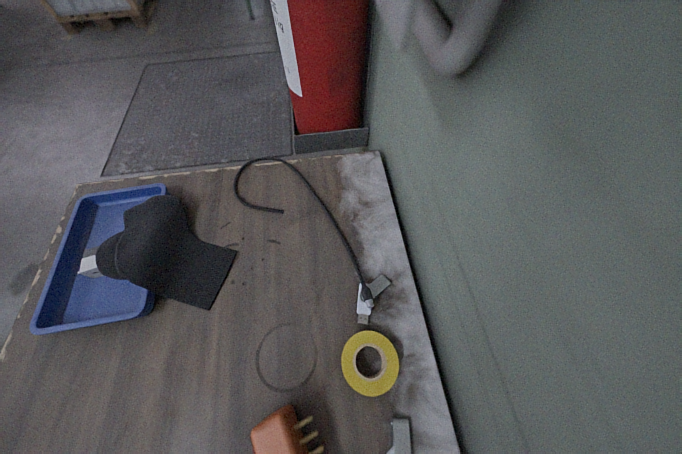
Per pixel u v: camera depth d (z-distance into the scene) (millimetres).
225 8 2626
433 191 261
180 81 2056
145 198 396
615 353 105
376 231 361
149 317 315
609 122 97
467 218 204
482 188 180
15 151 1741
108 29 2479
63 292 328
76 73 2160
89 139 1772
